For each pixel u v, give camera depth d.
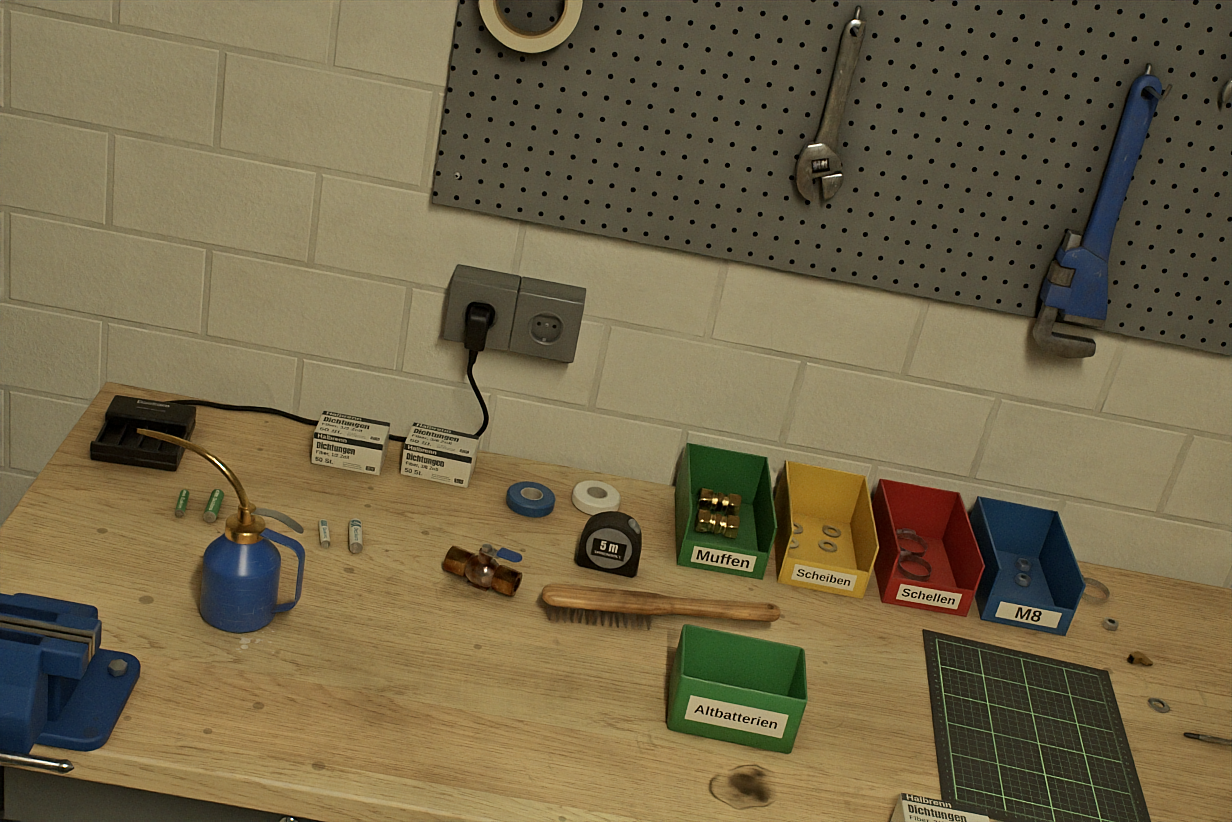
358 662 1.549
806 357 1.899
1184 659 1.830
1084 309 1.777
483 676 1.566
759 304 1.867
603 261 1.852
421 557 1.729
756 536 1.892
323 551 1.705
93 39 1.757
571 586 1.671
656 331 1.893
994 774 1.573
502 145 1.768
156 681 1.470
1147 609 1.914
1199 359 1.871
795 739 1.539
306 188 1.828
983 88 1.708
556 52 1.714
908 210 1.779
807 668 1.678
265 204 1.840
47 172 1.835
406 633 1.604
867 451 1.954
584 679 1.591
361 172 1.815
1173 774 1.631
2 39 1.763
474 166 1.781
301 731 1.446
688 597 1.755
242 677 1.498
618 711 1.556
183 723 1.427
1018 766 1.591
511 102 1.744
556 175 1.781
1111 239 1.748
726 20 1.688
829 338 1.883
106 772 1.386
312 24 1.736
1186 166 1.738
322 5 1.725
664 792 1.464
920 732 1.616
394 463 1.893
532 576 1.736
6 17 1.752
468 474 1.863
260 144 1.805
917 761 1.573
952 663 1.731
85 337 1.936
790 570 1.806
